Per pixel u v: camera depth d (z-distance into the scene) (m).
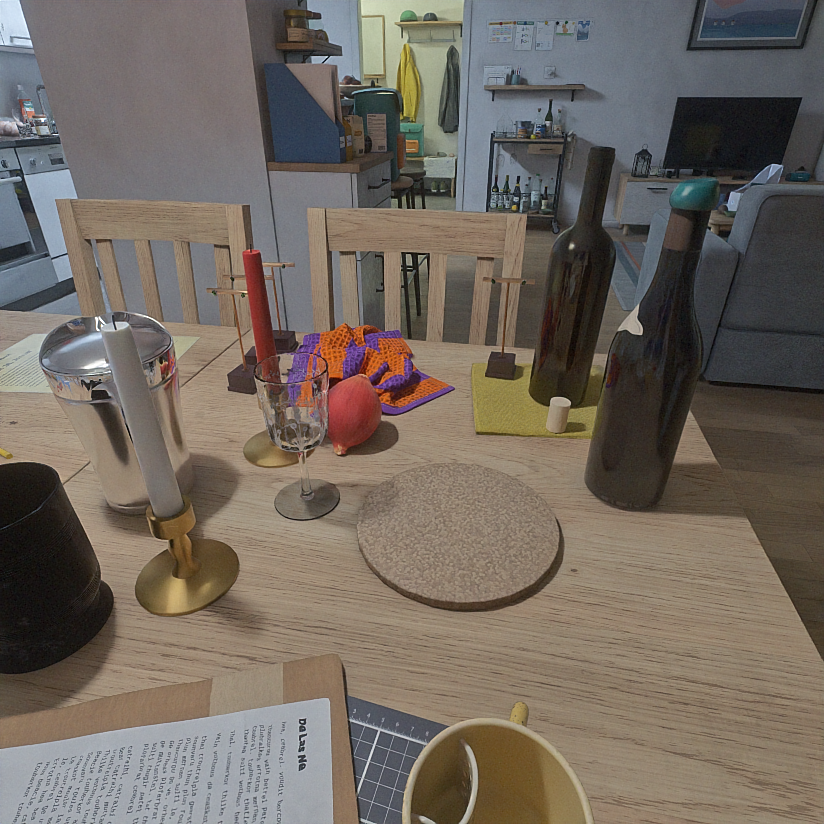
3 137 3.152
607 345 2.757
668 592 0.444
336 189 1.929
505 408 0.702
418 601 0.434
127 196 2.074
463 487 0.547
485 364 0.821
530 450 0.623
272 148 1.960
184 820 0.296
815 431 2.042
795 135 4.705
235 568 0.461
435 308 1.056
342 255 1.045
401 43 6.513
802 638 0.406
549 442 0.638
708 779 0.321
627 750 0.336
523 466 0.596
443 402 0.722
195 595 0.433
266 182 1.951
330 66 1.819
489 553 0.468
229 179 1.970
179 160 1.969
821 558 1.475
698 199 0.404
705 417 2.131
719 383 2.388
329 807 0.301
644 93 4.751
